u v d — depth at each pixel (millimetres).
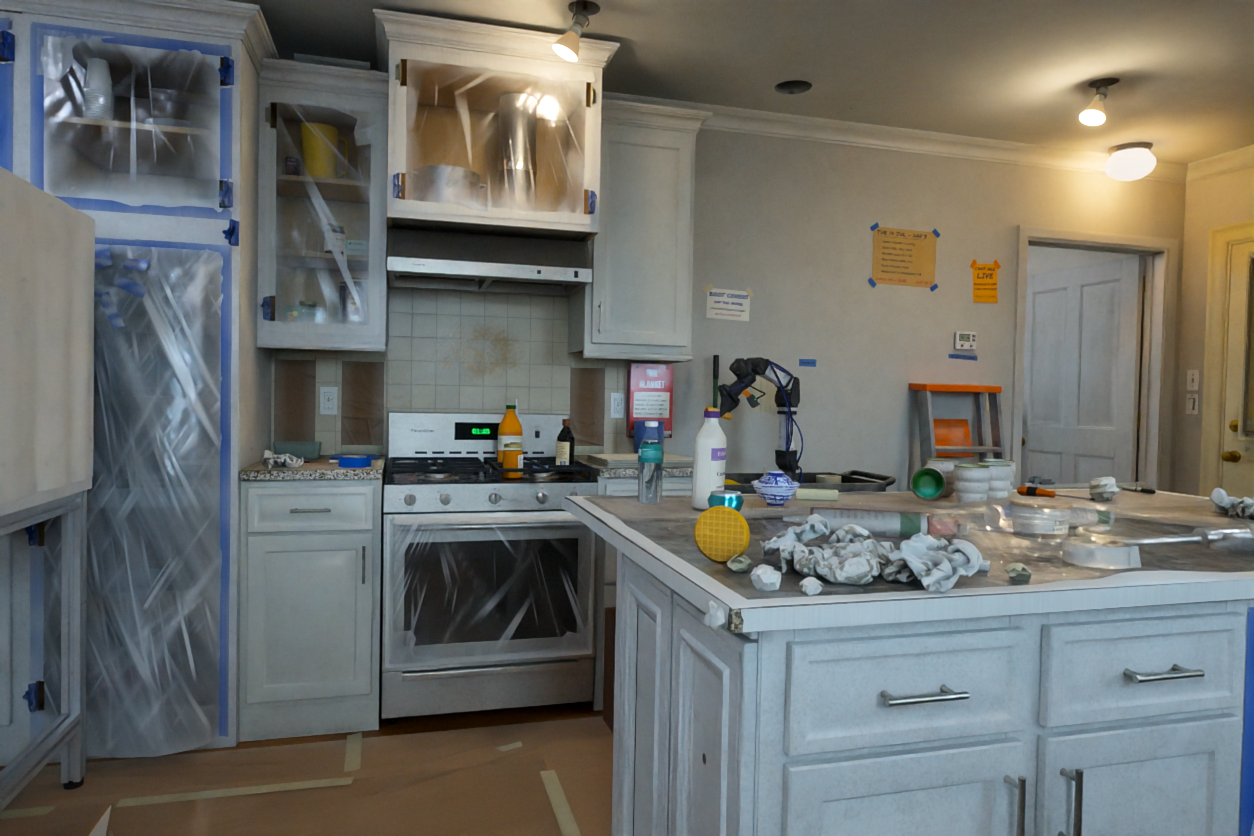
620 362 3605
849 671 1103
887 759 1121
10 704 2456
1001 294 4142
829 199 3864
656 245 3274
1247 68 3113
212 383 2562
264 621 2663
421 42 2782
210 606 2574
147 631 2468
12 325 1854
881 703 1117
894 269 3970
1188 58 3034
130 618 2462
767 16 2766
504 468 2879
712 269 3716
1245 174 4124
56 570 2474
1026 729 1209
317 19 2855
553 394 3528
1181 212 4439
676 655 1353
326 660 2715
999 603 1134
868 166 3915
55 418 2092
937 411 4061
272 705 2693
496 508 2841
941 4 2659
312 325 2952
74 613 2321
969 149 4038
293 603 2682
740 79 3319
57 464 2104
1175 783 1264
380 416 3336
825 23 2809
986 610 1128
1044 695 1202
